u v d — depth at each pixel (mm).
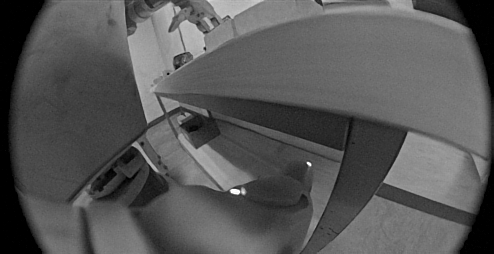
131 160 95
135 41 2095
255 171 839
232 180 812
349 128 76
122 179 83
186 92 153
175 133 1514
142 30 2103
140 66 2399
